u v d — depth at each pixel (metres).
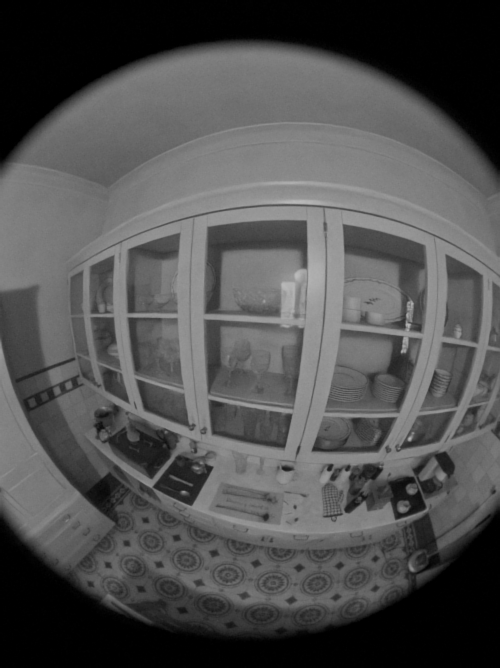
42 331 0.749
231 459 1.196
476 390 0.363
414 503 0.427
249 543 0.857
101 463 1.202
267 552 0.743
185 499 0.775
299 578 0.390
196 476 0.989
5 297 0.338
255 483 0.967
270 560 0.646
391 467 0.859
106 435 1.094
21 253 0.385
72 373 1.067
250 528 0.656
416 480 0.611
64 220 0.678
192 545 0.767
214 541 0.856
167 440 1.190
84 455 1.015
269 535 0.659
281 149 0.638
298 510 0.717
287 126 0.492
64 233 0.739
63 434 0.845
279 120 0.450
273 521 0.653
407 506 0.423
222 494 0.860
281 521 0.648
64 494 0.388
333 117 0.314
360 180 0.579
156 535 0.774
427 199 0.435
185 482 0.905
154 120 0.328
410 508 0.408
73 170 0.401
